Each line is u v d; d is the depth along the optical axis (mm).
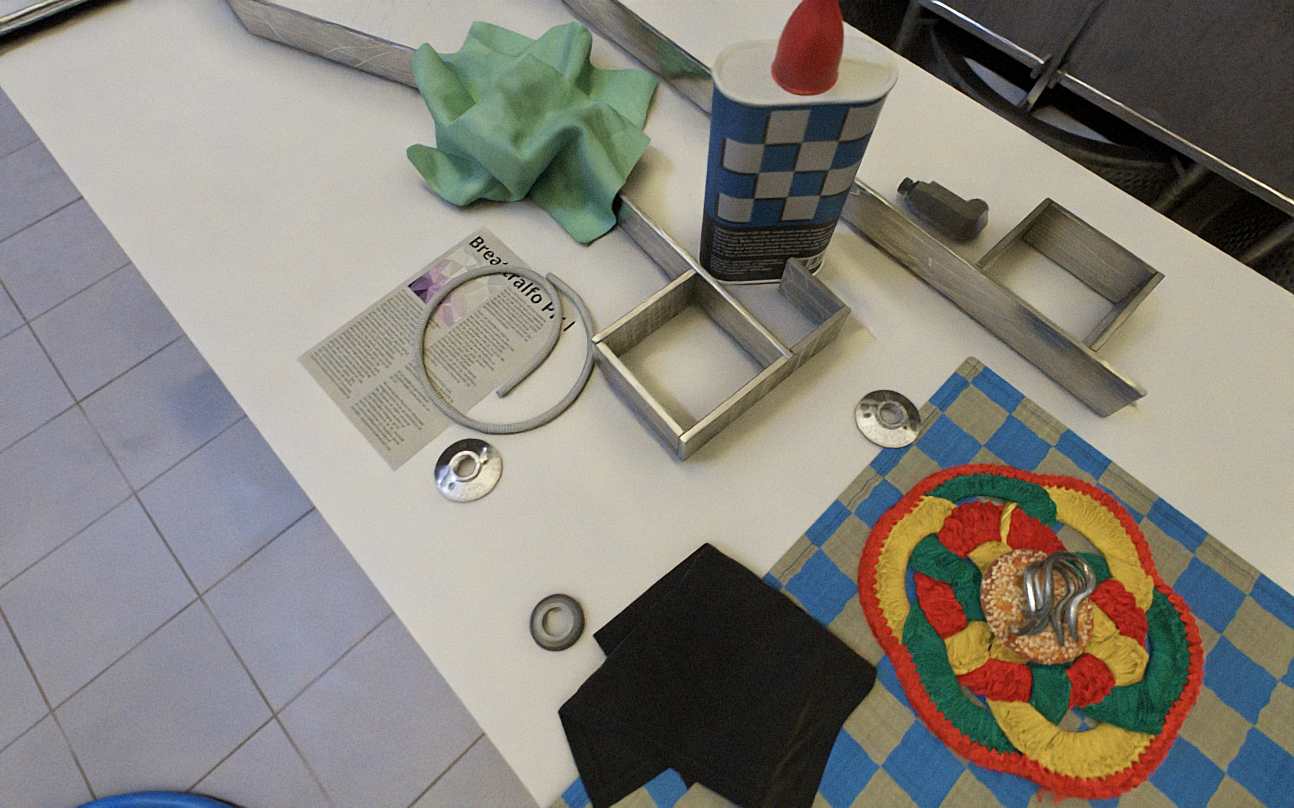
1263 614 368
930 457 408
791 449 411
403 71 533
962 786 331
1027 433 415
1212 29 774
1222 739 341
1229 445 414
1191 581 376
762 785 314
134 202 497
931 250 441
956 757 337
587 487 400
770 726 326
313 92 549
